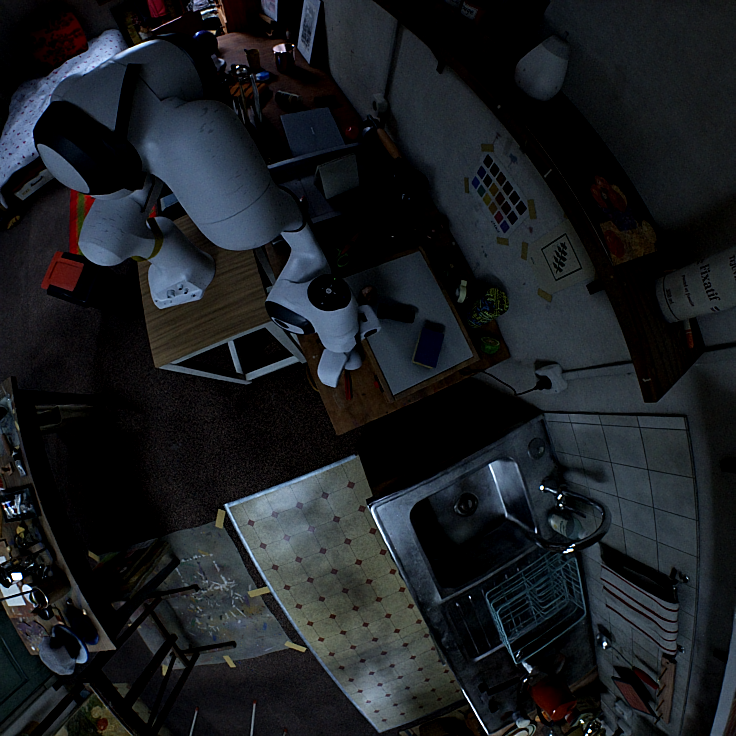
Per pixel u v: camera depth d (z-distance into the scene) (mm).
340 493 1544
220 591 1388
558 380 635
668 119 194
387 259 758
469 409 1311
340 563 1497
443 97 558
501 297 687
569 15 204
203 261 670
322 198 791
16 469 672
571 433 667
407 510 698
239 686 1295
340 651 1420
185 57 159
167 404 1482
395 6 293
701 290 199
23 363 1347
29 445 747
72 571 672
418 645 1476
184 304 709
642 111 218
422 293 760
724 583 260
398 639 1470
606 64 216
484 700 645
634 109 226
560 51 200
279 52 876
